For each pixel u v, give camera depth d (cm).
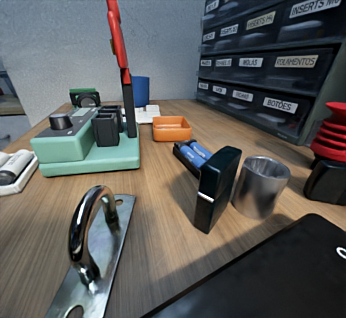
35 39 40.0
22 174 15.0
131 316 7.4
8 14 36.7
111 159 16.2
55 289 8.2
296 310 6.3
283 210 13.3
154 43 48.1
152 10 44.2
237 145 24.2
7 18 36.9
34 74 43.1
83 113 21.2
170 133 23.7
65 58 43.5
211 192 9.2
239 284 7.0
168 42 49.1
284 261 7.9
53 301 7.6
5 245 10.1
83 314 7.3
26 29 38.7
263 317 6.1
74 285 8.2
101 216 11.9
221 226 11.8
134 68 49.7
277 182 10.4
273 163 12.3
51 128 15.8
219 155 9.6
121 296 8.0
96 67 46.6
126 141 20.0
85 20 41.1
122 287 8.4
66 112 37.4
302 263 7.8
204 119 35.7
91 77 47.4
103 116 18.6
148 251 10.0
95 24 42.0
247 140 26.0
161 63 51.4
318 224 9.8
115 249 9.8
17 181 14.1
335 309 6.3
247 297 6.6
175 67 53.2
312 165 18.8
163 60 51.1
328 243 8.7
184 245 10.4
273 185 10.5
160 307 6.3
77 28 41.4
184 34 49.4
